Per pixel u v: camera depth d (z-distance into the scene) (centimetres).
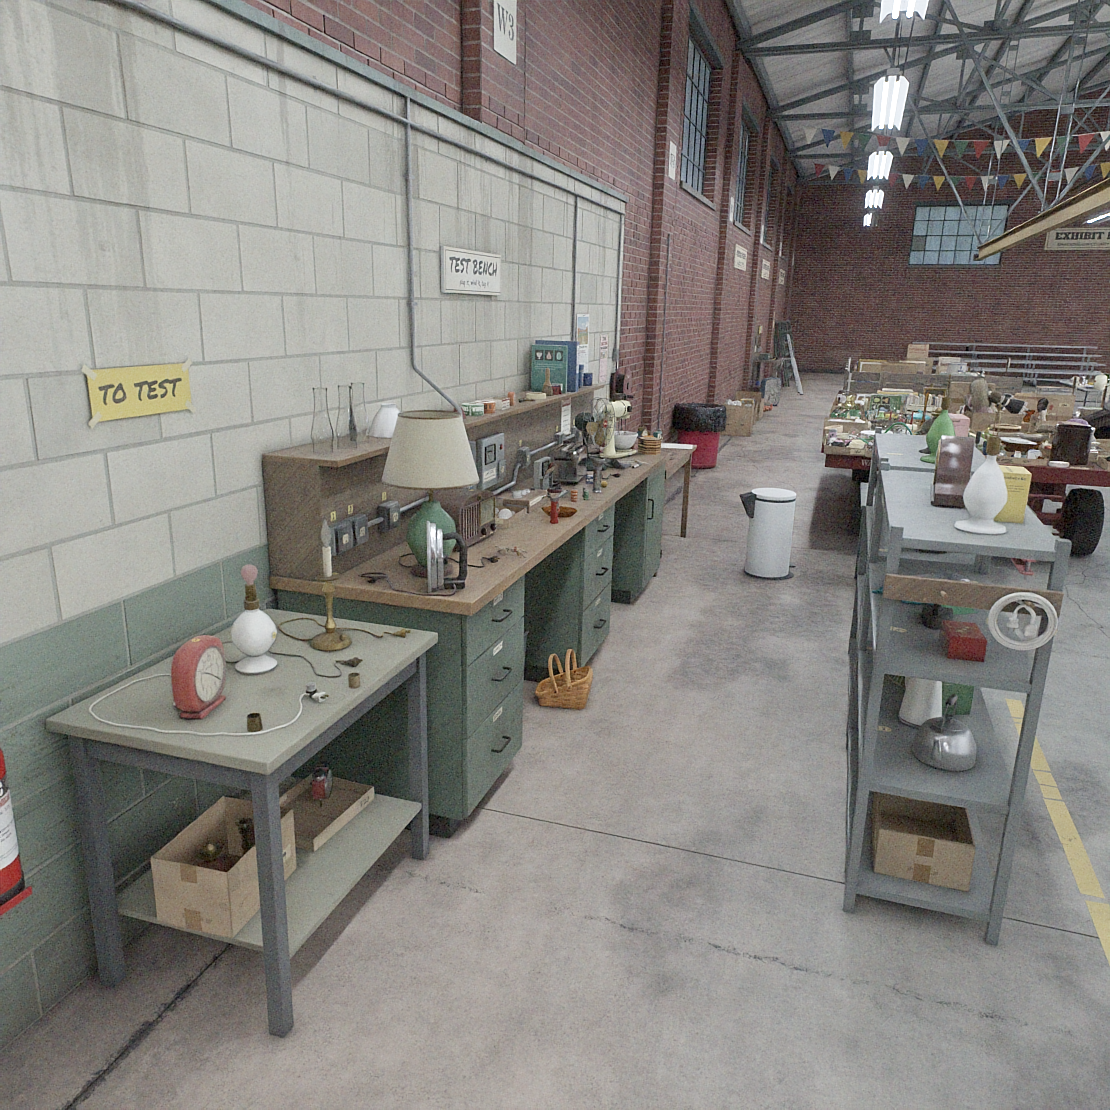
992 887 276.6
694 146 1069.0
